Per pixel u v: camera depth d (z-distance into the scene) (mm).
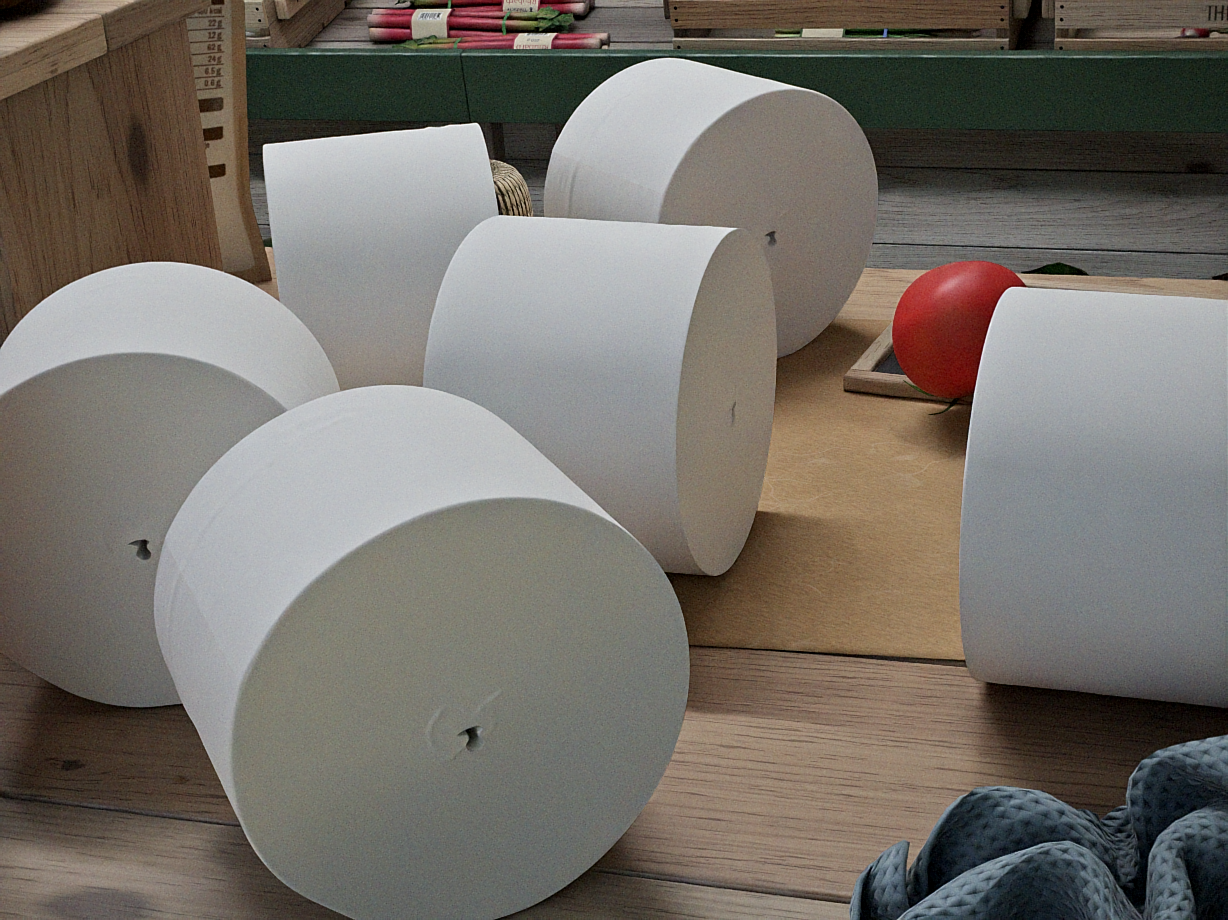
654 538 704
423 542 513
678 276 692
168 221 951
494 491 522
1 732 681
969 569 603
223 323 679
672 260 699
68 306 695
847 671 684
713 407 717
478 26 2356
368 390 593
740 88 914
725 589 743
